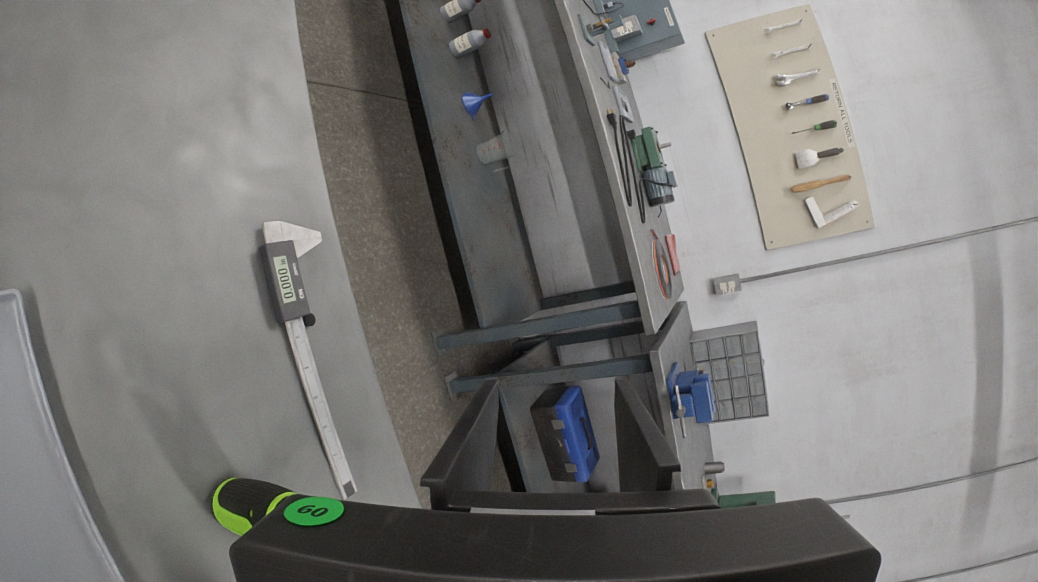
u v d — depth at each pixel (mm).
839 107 1582
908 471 1680
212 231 300
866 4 1422
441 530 67
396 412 1628
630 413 122
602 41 1661
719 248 1958
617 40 1753
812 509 64
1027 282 1294
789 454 1957
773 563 52
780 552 54
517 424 1896
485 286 1882
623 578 53
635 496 83
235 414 292
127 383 228
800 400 1898
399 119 1936
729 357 1873
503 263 2042
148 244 254
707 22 1765
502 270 2024
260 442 305
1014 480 1388
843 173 1634
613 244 2177
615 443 2366
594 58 1459
